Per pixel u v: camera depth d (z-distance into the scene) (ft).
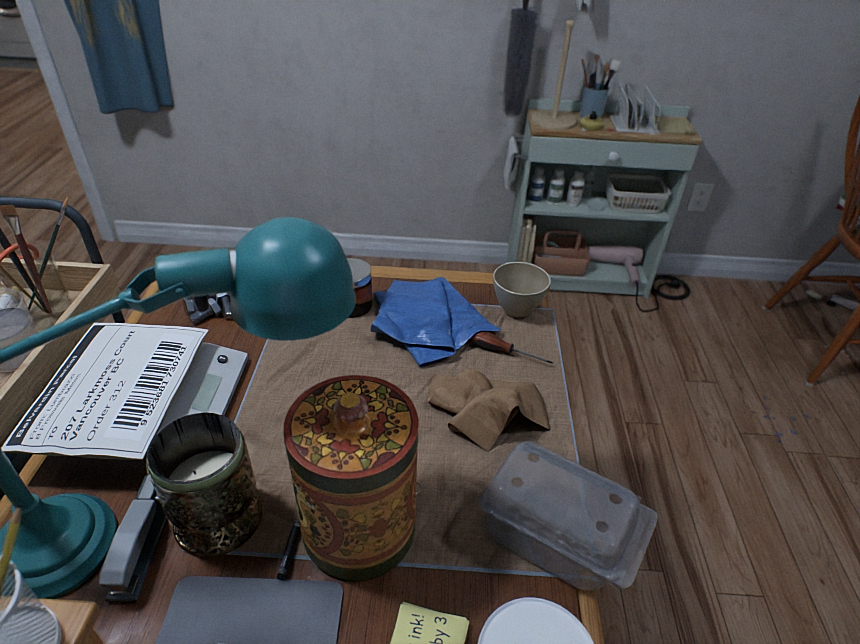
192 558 2.358
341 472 1.911
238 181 7.789
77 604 1.904
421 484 2.652
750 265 8.132
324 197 7.868
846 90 6.673
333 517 2.045
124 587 2.177
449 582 2.319
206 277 1.757
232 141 7.446
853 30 6.292
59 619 1.867
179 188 7.901
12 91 12.629
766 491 5.596
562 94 6.868
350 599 2.256
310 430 2.037
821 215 7.645
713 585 4.880
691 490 5.576
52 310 3.341
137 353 2.883
